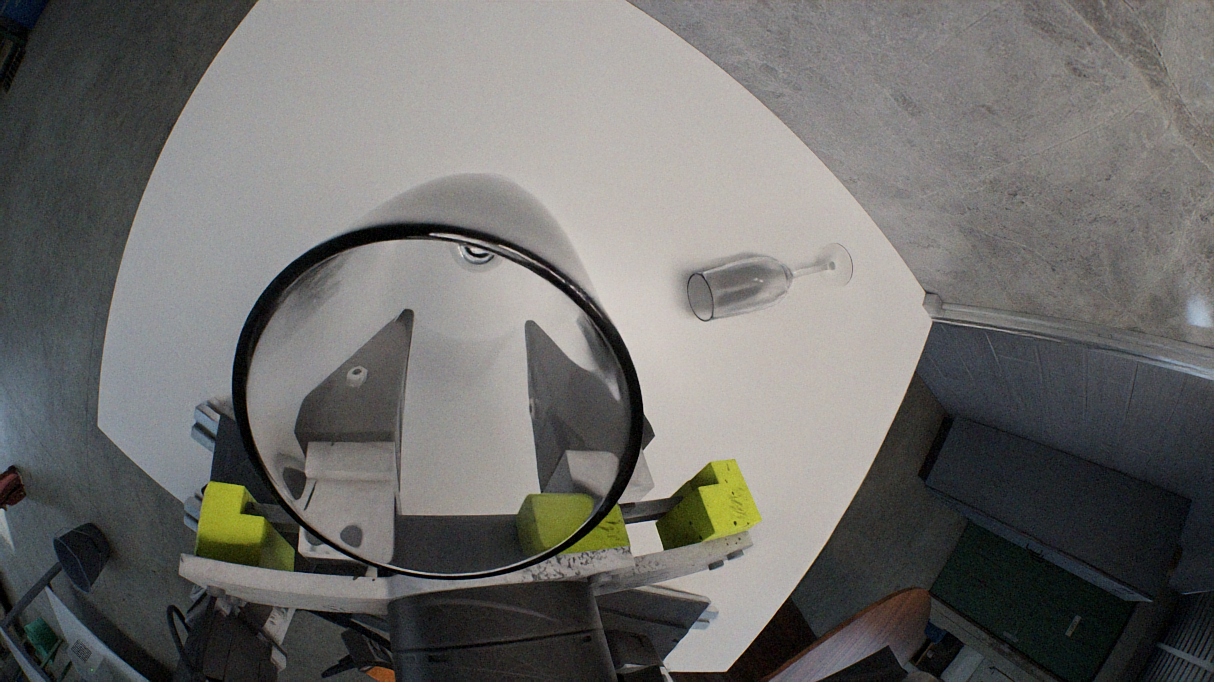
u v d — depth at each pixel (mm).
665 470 467
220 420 264
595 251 400
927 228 439
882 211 479
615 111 380
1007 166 252
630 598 433
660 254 421
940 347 1360
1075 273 266
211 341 286
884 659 57
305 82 274
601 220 397
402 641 62
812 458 545
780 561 569
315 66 274
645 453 455
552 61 351
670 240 422
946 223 401
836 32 264
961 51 189
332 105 291
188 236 257
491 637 61
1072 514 969
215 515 61
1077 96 124
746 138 429
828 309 506
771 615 598
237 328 296
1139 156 98
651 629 443
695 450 475
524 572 72
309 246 312
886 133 346
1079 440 965
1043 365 869
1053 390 914
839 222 492
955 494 1685
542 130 363
